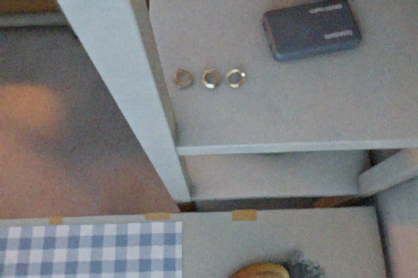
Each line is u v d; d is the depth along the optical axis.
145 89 0.275
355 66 0.454
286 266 0.715
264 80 0.449
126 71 0.248
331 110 0.437
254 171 0.762
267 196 0.751
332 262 0.717
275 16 0.459
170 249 0.724
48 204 1.601
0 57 1.823
